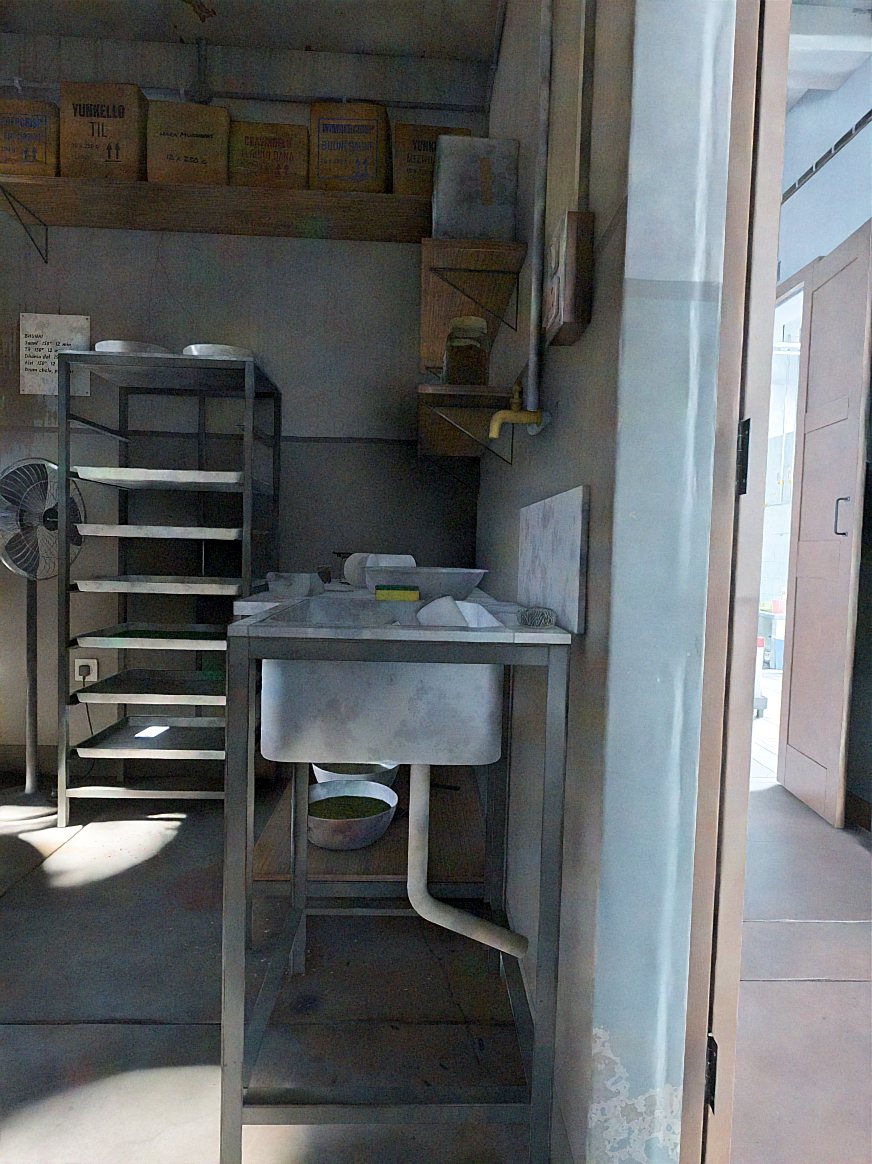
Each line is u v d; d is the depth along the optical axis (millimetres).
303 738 922
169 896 1709
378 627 888
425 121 2484
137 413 2498
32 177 2155
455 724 929
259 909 1661
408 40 2417
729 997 828
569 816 950
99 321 2476
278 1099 906
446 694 926
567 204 1076
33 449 2490
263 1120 898
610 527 784
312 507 2541
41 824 2117
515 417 1111
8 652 2525
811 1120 1084
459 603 1337
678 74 752
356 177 2202
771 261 783
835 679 2271
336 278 2501
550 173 1233
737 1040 1259
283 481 2532
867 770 2264
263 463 2526
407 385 2531
